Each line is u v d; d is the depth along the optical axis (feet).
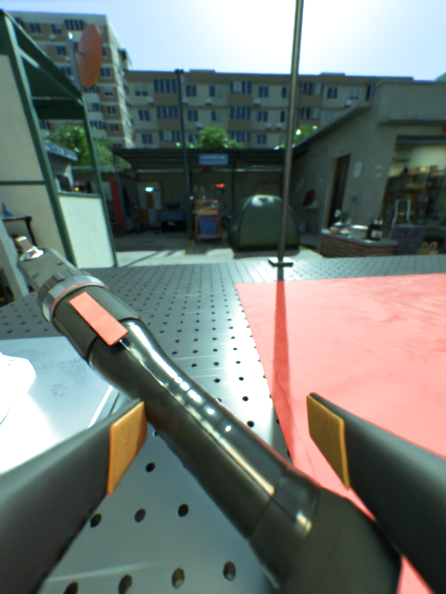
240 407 0.639
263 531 0.187
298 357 0.838
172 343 0.944
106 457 0.194
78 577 0.351
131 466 0.500
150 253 15.266
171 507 0.430
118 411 0.234
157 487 0.461
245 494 0.203
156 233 25.686
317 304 1.273
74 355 0.792
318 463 0.495
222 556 0.369
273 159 28.060
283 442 0.543
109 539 0.390
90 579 0.349
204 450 0.228
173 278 1.791
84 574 0.354
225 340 0.957
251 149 22.919
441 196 20.543
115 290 1.558
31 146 6.312
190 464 0.234
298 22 1.514
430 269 1.887
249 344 0.926
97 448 0.182
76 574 0.354
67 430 0.525
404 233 9.964
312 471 0.481
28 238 7.188
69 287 0.400
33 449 0.485
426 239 11.109
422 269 1.892
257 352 0.871
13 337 1.012
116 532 0.399
